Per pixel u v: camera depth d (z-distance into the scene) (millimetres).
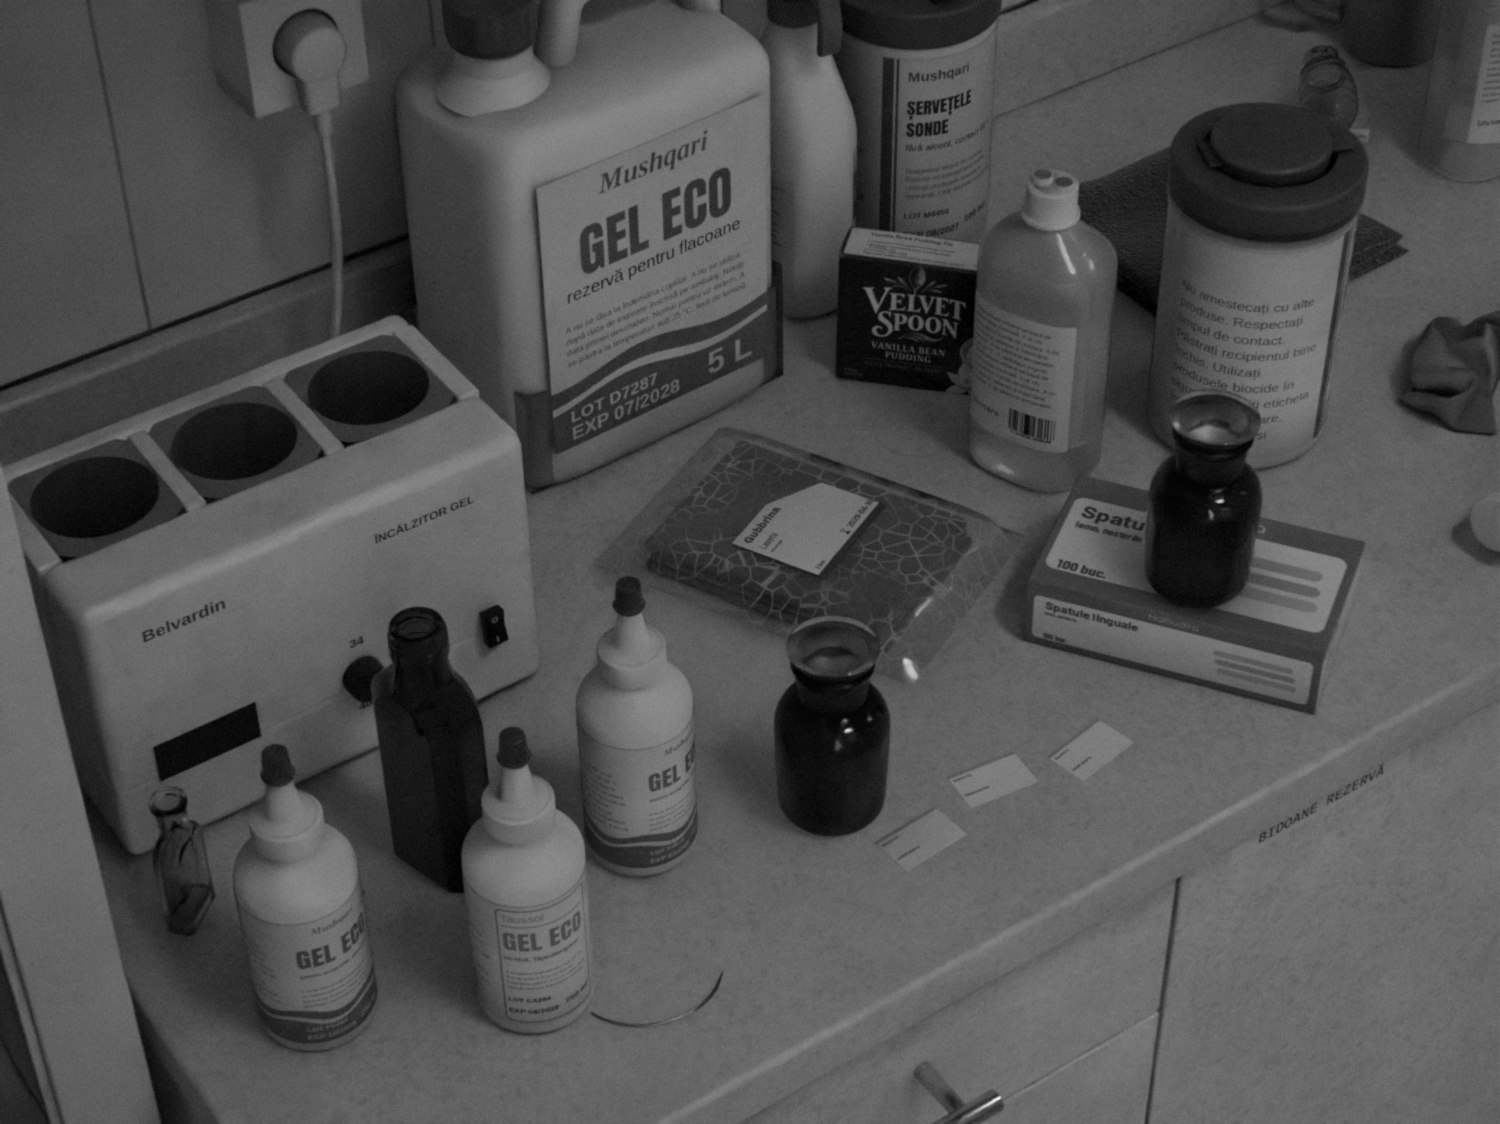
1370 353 1695
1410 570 1544
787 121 1641
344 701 1405
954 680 1483
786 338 1716
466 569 1403
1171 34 1956
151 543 1316
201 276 1609
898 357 1661
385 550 1363
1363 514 1581
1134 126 1891
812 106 1637
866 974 1331
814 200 1669
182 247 1590
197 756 1366
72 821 1199
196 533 1321
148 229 1570
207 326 1616
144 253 1578
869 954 1340
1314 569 1478
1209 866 1478
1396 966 1680
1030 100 1910
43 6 1455
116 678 1309
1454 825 1619
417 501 1357
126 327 1599
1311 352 1561
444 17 1465
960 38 1661
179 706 1342
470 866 1249
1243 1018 1600
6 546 1097
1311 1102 1717
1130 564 1483
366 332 1440
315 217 1633
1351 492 1596
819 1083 1372
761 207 1581
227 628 1332
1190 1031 1571
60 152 1509
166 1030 1312
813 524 1539
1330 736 1447
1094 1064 1527
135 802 1360
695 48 1519
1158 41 1952
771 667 1493
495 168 1463
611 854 1371
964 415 1655
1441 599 1526
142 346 1602
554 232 1491
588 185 1488
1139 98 1918
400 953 1346
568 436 1583
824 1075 1371
